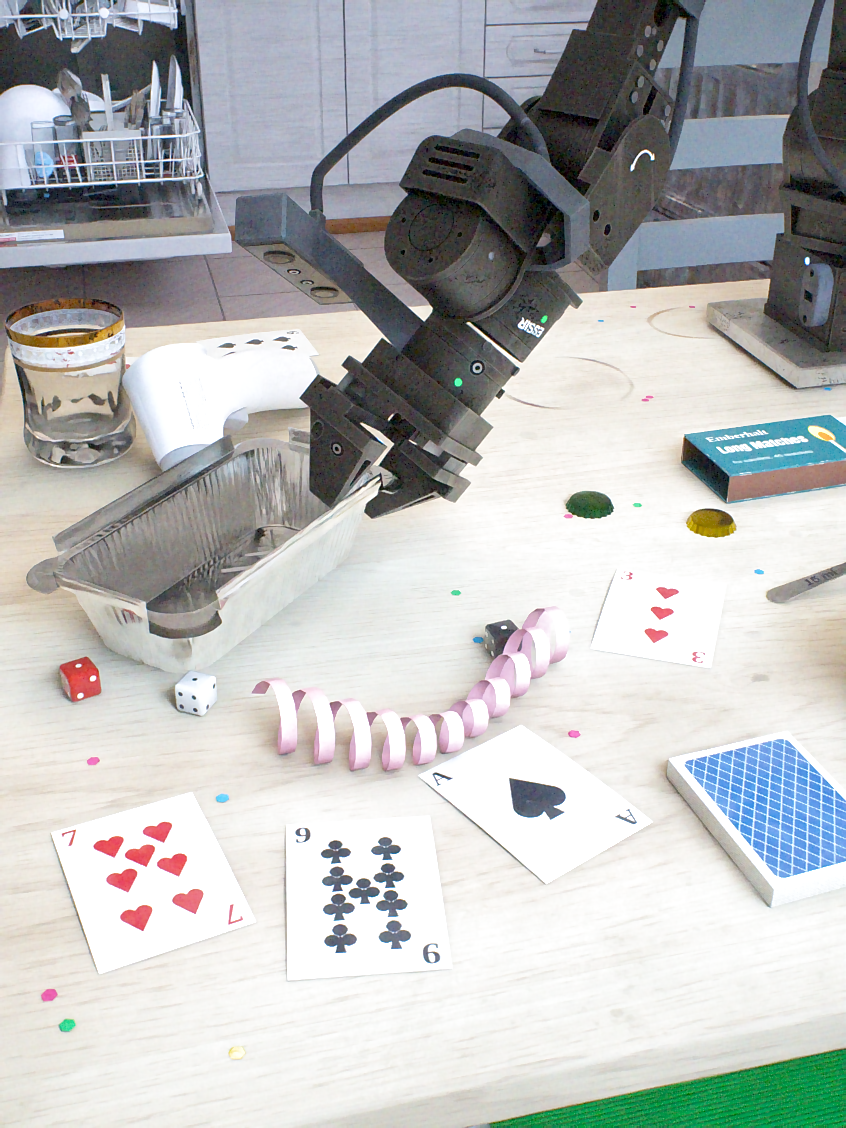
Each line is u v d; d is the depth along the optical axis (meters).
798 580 0.744
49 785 0.596
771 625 0.714
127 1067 0.464
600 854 0.559
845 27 0.915
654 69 0.728
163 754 0.616
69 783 0.597
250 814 0.580
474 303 0.676
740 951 0.512
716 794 0.576
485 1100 0.465
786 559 0.776
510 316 0.701
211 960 0.507
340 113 3.700
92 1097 0.453
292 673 0.673
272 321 1.124
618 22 0.710
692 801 0.581
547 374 1.023
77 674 0.644
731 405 0.972
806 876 0.532
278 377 0.921
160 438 0.831
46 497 0.841
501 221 0.656
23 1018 0.483
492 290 0.673
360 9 3.575
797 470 0.840
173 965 0.505
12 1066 0.464
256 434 0.925
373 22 3.603
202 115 3.655
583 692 0.660
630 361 1.047
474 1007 0.488
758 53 1.462
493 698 0.652
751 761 0.596
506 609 0.727
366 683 0.666
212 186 3.716
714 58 1.452
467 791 0.592
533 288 0.699
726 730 0.633
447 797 0.588
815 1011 0.488
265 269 3.631
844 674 0.674
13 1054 0.469
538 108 0.713
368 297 0.738
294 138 3.704
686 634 0.703
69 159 3.268
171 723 0.636
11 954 0.509
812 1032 0.491
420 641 0.699
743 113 2.775
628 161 0.694
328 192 3.872
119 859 0.553
